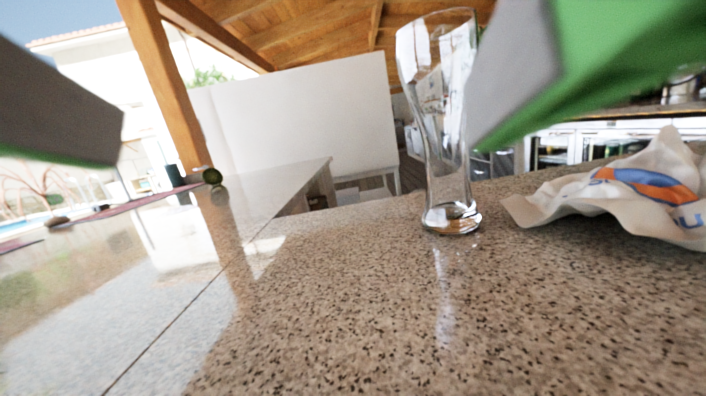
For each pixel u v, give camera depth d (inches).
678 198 8.43
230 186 42.11
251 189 34.43
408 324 6.54
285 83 71.13
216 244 15.36
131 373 6.70
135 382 6.39
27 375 7.38
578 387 4.45
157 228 22.43
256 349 6.69
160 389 6.05
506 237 9.80
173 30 323.32
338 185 203.30
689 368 4.42
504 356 5.24
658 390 4.20
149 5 54.43
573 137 57.56
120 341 8.09
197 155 61.48
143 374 6.59
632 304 5.87
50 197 294.36
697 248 6.68
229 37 94.52
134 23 53.10
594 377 4.56
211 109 72.65
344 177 79.76
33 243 26.45
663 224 7.38
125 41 326.02
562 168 17.09
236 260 12.50
